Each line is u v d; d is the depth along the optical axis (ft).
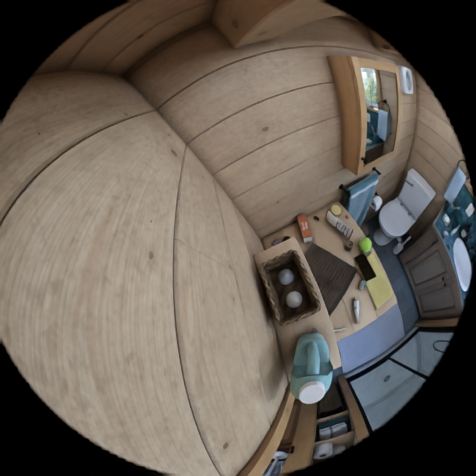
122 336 0.200
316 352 0.510
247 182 1.967
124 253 0.320
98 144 0.315
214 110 1.128
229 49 0.565
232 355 0.473
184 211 0.727
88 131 0.266
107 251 0.273
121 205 0.368
